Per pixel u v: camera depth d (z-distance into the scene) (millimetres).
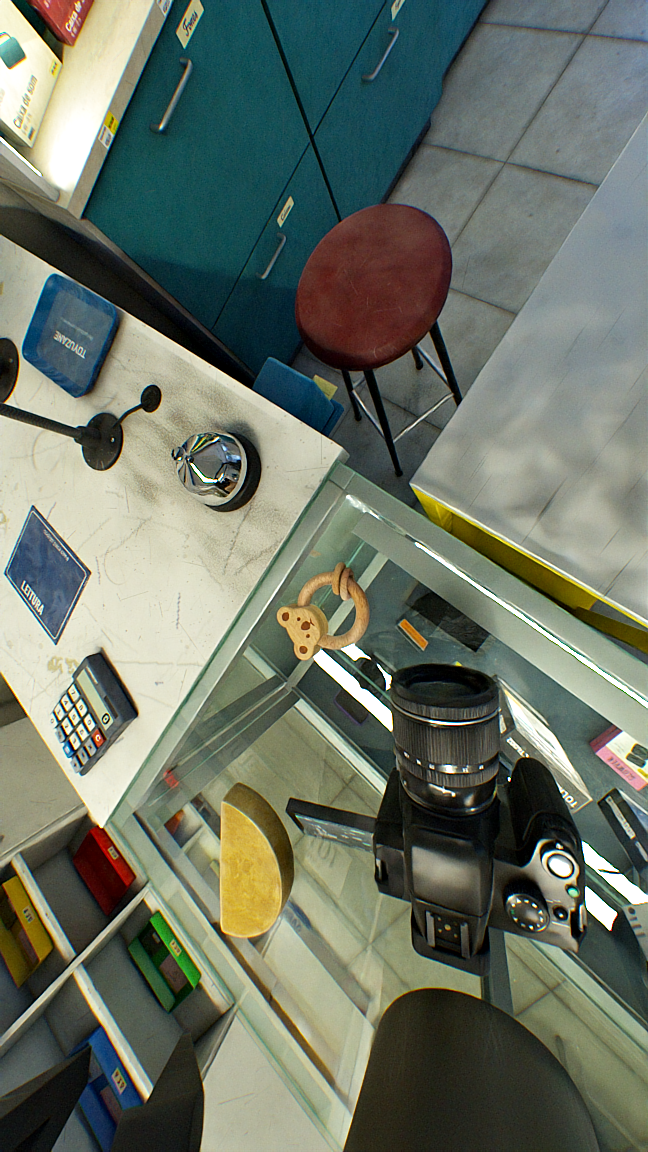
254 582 328
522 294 1073
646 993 551
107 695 378
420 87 997
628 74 963
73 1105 111
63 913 1176
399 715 212
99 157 590
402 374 1218
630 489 280
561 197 1032
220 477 294
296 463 312
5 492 497
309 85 776
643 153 276
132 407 395
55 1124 104
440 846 176
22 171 557
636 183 278
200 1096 83
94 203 629
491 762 196
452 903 171
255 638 429
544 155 1049
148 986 1144
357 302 593
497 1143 176
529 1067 213
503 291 1094
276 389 431
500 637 255
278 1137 835
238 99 695
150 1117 77
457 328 1148
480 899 167
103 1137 830
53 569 448
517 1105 193
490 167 1110
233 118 709
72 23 584
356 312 594
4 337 505
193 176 719
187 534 361
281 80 729
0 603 499
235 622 346
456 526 1005
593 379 290
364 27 784
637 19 953
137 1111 78
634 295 279
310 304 632
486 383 323
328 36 742
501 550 959
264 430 326
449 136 1160
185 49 592
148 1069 998
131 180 649
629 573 280
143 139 625
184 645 361
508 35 1088
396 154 1082
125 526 397
